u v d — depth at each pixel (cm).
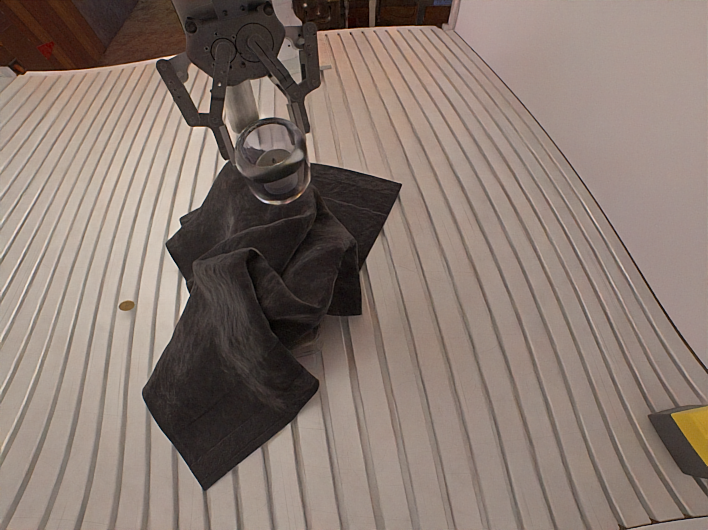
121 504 30.6
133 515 30.1
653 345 39.3
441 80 71.6
